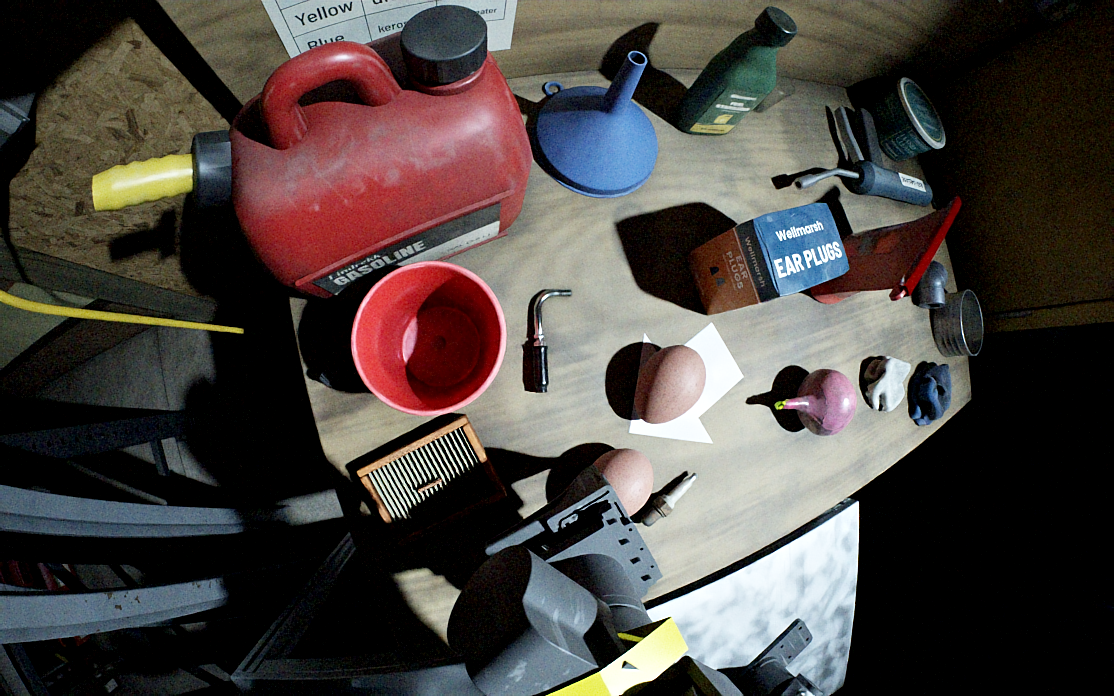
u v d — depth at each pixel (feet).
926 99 1.234
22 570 2.191
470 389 0.952
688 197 1.323
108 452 3.340
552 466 1.237
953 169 1.566
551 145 1.191
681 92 1.341
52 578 2.466
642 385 1.164
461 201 0.846
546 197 1.258
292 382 3.658
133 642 3.178
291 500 3.736
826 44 1.131
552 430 1.240
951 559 4.921
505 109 0.730
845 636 1.585
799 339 1.370
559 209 1.262
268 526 3.399
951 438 5.086
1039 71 0.612
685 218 1.319
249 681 1.189
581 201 1.272
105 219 1.041
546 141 1.196
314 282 0.849
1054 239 0.956
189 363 3.600
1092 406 3.441
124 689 2.997
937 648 3.555
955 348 1.402
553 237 1.257
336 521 3.798
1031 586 3.492
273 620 3.622
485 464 1.140
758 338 1.343
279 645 1.537
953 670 2.922
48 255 0.955
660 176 1.312
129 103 0.655
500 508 1.213
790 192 1.391
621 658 0.429
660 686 0.437
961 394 1.555
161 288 1.976
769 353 1.348
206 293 2.340
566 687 0.402
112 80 0.534
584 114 1.104
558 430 1.242
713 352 1.313
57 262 1.047
